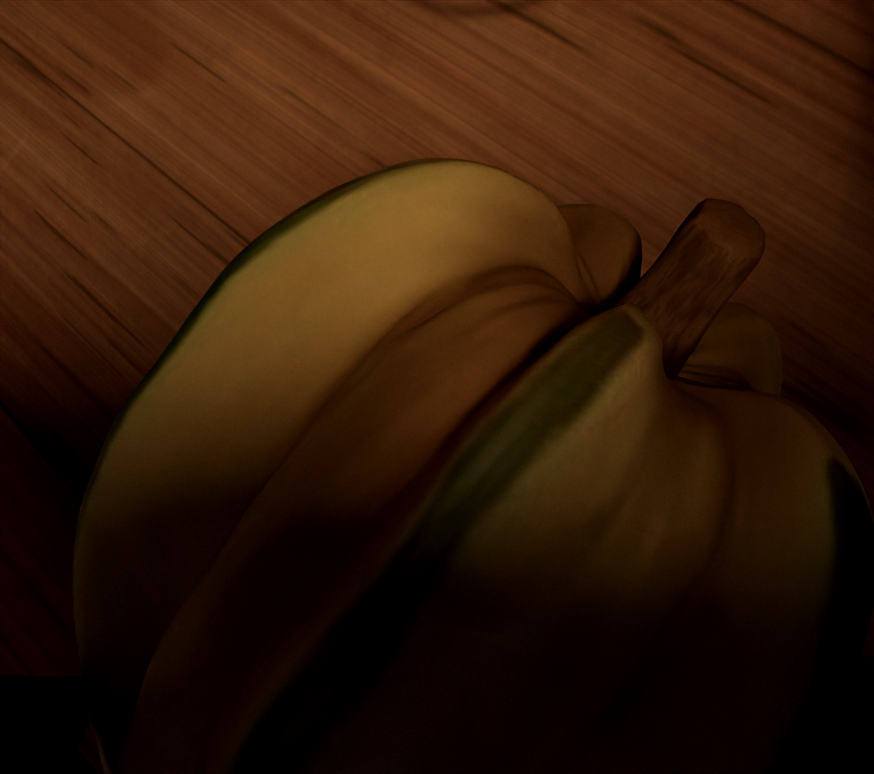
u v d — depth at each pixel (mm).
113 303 261
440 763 81
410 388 81
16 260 283
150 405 96
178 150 243
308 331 92
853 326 163
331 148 217
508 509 72
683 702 87
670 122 176
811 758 93
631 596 81
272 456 94
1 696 101
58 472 279
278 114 225
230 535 96
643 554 81
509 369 81
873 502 164
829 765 94
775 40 165
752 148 169
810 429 86
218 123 235
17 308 285
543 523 73
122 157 254
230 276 94
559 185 189
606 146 183
